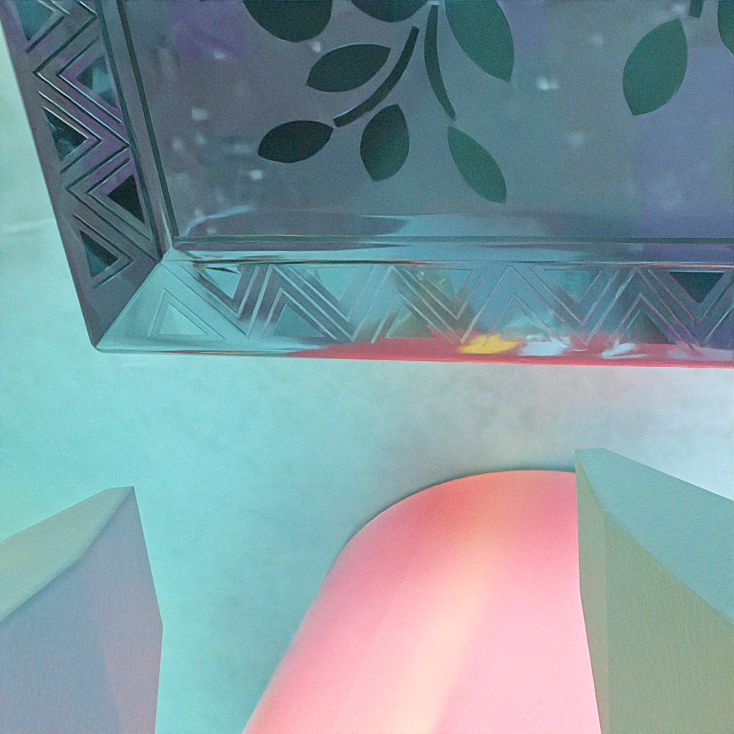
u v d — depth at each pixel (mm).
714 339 146
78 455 253
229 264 151
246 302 155
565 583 212
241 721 279
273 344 158
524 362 153
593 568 92
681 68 130
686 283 142
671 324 146
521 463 234
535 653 202
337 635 217
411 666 203
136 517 98
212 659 272
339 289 151
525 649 202
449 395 230
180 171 146
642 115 133
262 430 242
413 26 133
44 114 149
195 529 256
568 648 203
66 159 151
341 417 237
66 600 80
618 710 87
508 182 139
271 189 145
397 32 134
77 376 244
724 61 129
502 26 131
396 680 201
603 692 92
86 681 83
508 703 195
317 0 134
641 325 146
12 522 265
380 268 148
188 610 267
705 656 69
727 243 138
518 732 192
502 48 132
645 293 144
